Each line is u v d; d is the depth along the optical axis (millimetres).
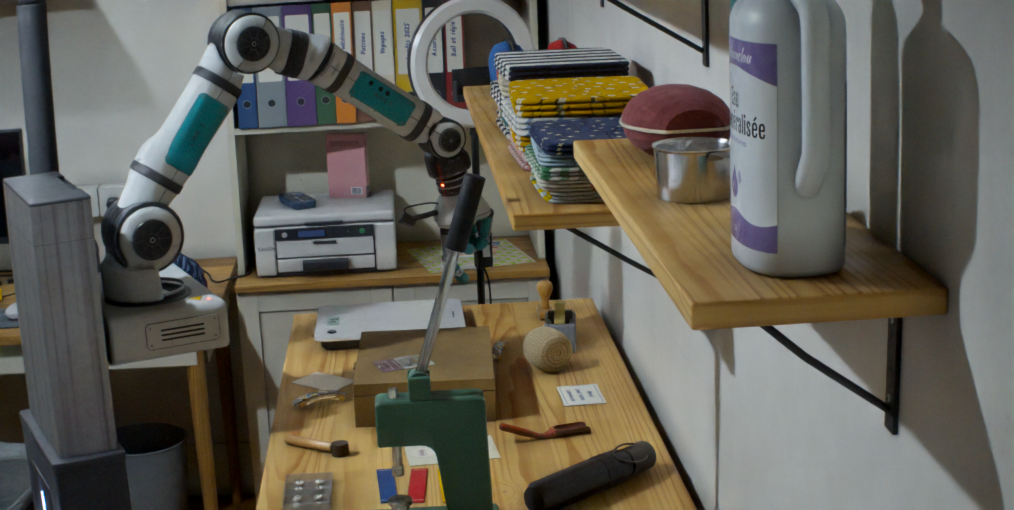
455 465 2039
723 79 1896
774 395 1720
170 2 4187
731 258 1240
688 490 2302
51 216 2243
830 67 1133
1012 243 1001
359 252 4020
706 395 2125
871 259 1221
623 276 2878
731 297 1128
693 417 2233
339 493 2225
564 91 2199
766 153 1153
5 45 4174
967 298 1094
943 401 1156
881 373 1315
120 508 2372
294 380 2743
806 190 1142
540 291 3061
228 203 4341
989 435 1060
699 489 2211
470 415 2024
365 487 2245
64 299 2278
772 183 1156
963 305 1103
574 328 2829
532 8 3957
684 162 1435
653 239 1314
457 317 3002
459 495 2050
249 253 4216
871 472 1356
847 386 1270
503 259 4123
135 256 2393
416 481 2257
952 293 1126
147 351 2380
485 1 3242
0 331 3681
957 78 1085
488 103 2823
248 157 4275
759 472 1814
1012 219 999
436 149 2649
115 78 4226
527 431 2404
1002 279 1023
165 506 4100
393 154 4307
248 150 4270
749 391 1850
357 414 2490
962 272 1102
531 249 4225
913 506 1238
